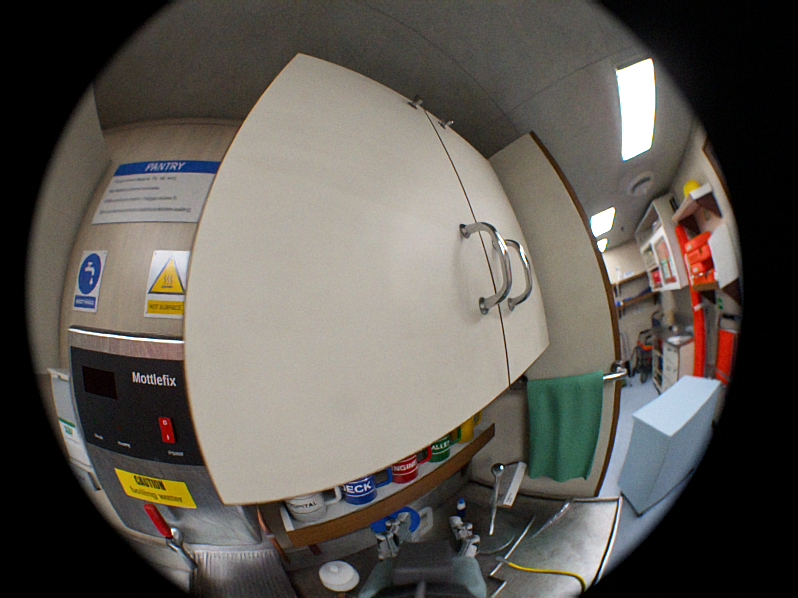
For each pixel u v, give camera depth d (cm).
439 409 14.2
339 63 31.7
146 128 18.6
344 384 10.9
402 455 11.3
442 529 29.8
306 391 9.6
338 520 19.3
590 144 47.7
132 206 19.5
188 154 29.8
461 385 16.4
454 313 18.2
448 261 19.9
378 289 14.1
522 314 29.6
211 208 8.7
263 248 10.3
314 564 16.5
